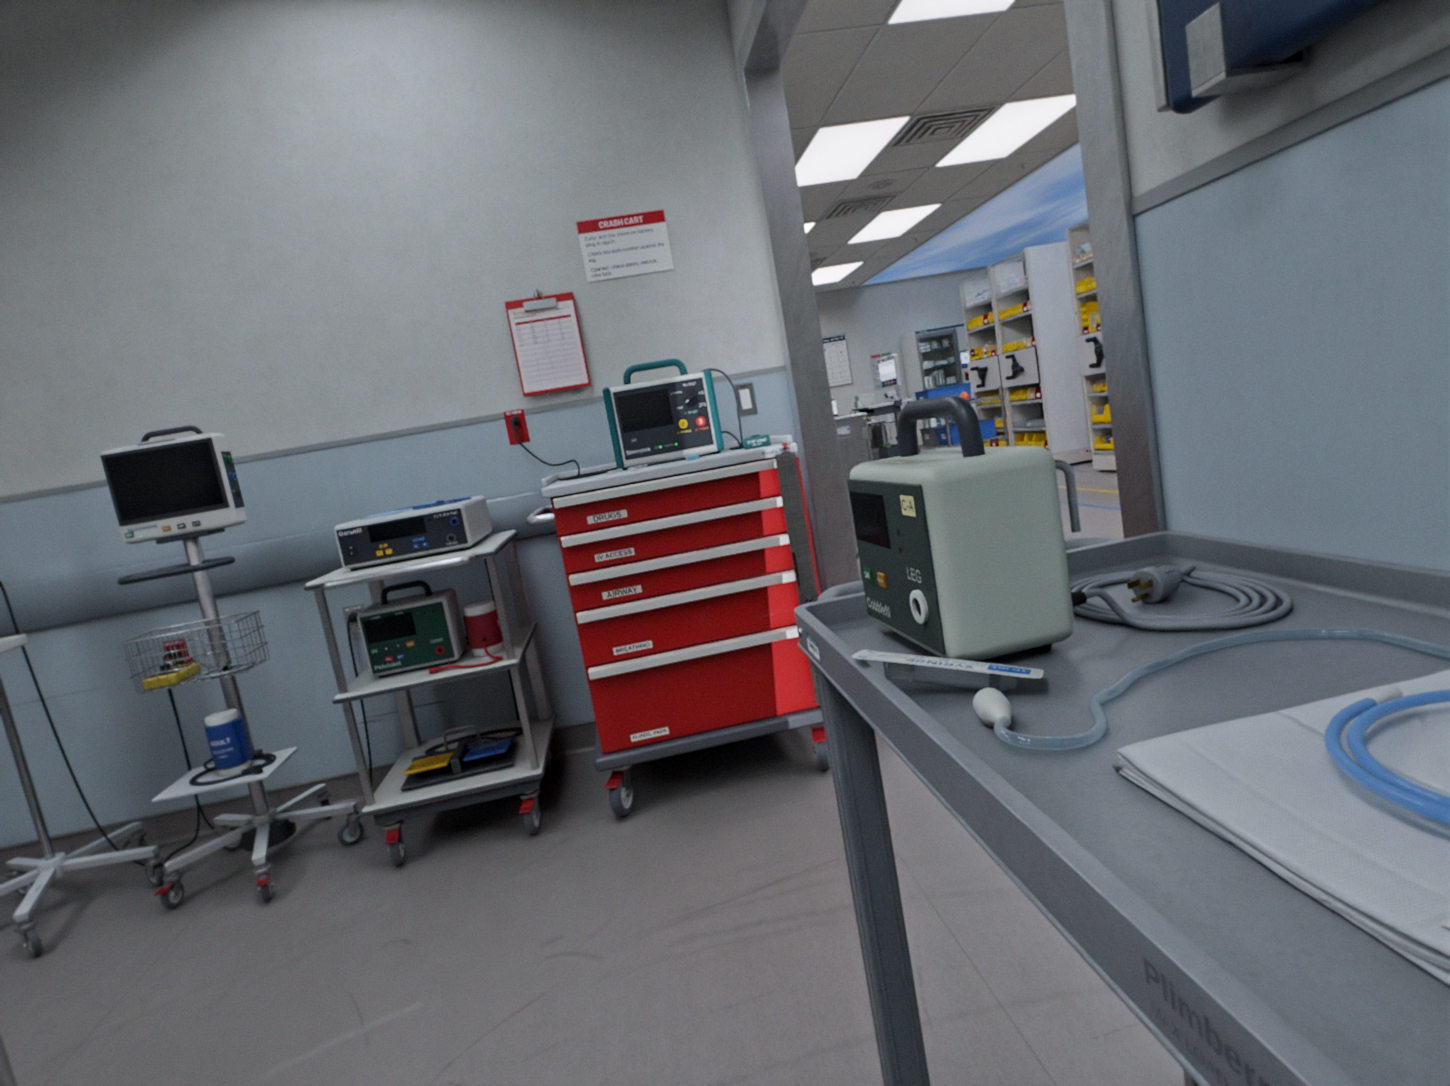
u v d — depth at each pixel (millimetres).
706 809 2328
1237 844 368
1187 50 754
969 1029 1368
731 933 1740
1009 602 645
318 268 2661
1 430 2582
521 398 2795
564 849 2239
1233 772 420
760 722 2387
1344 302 705
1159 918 289
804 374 2774
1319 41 683
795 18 2351
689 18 2739
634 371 2505
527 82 2690
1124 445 1030
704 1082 1355
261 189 2613
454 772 2365
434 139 2668
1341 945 302
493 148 2697
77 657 2684
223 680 2395
